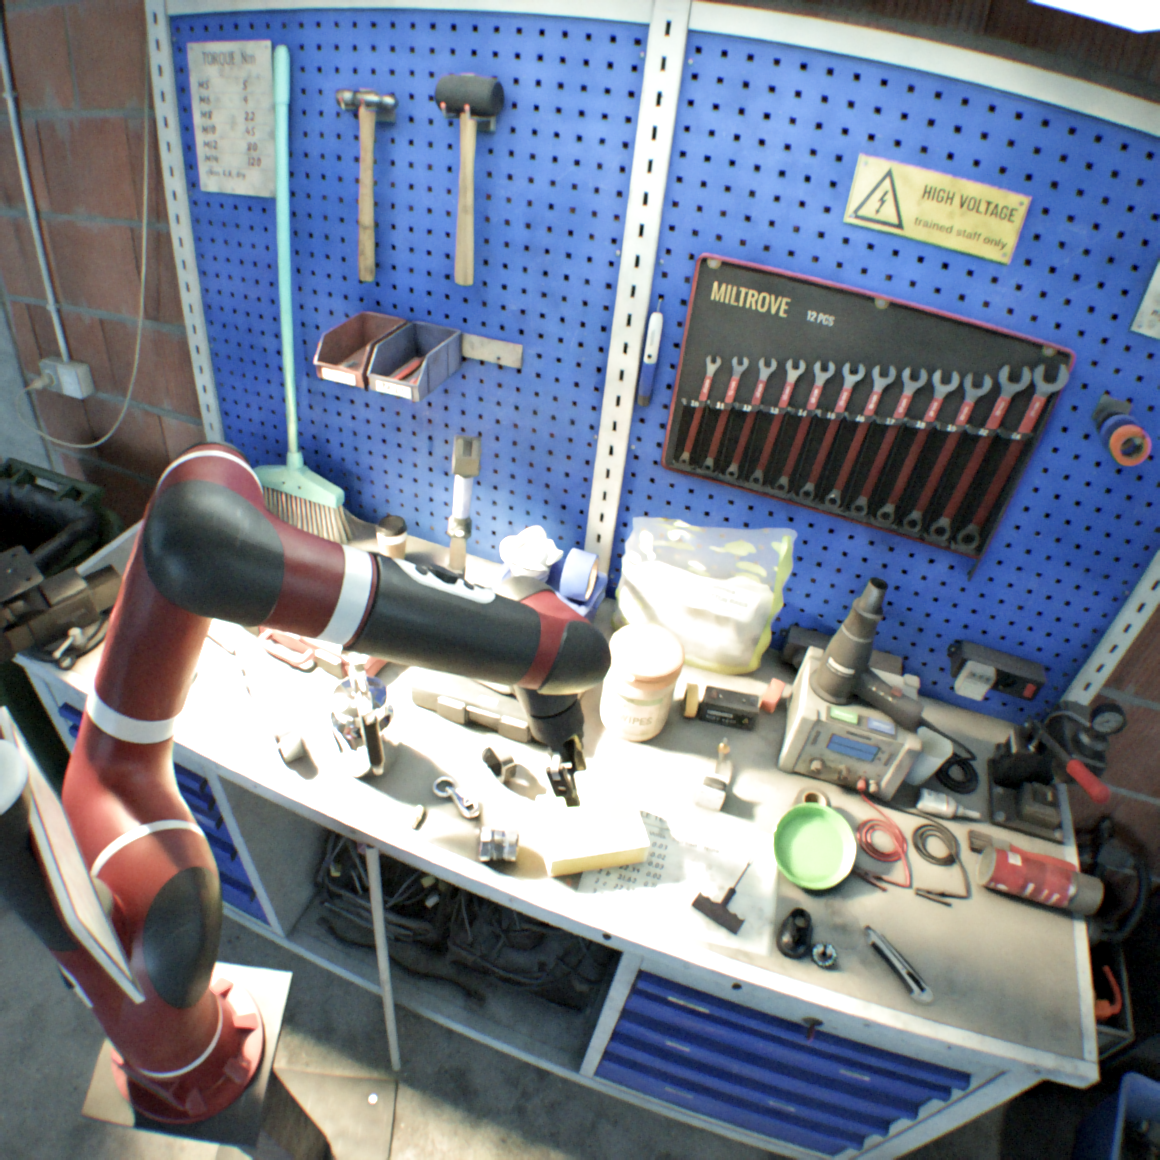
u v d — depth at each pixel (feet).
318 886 5.593
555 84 3.412
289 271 4.398
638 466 4.517
